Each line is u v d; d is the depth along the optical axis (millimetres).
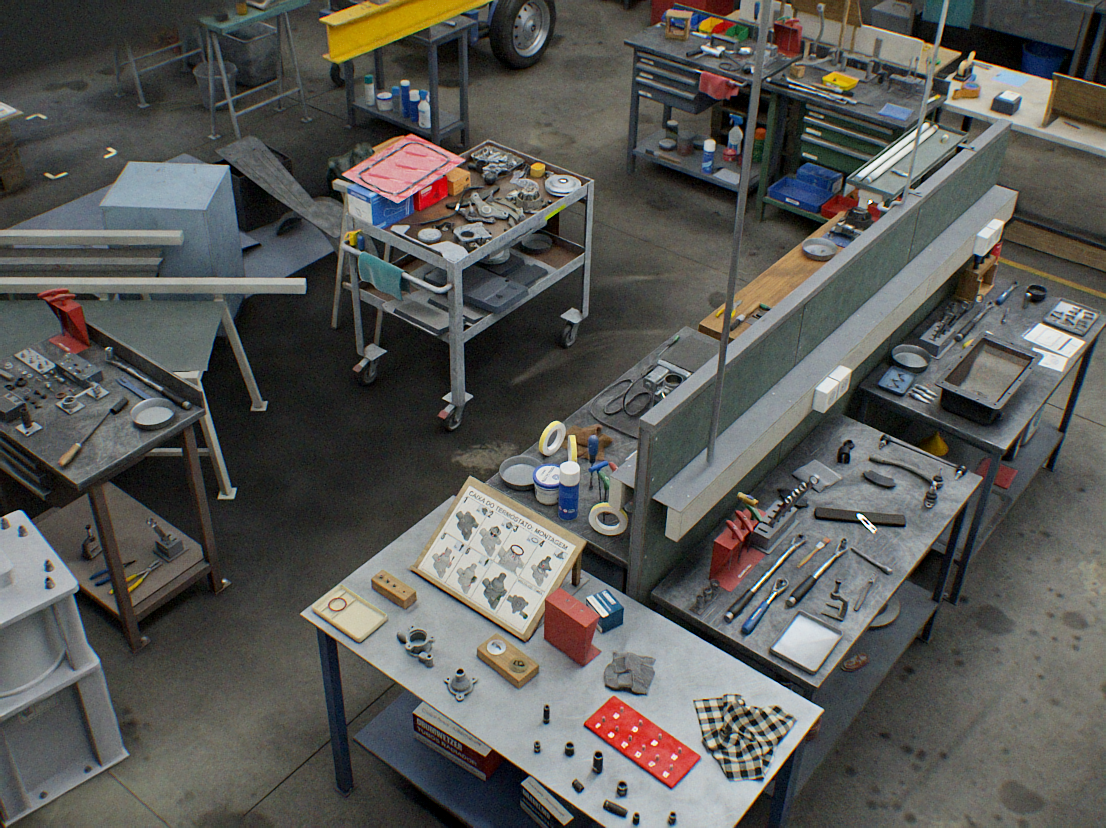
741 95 8098
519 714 3451
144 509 5078
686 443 3693
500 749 3357
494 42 8893
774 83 6840
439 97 8736
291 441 5708
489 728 3412
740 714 3413
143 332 5244
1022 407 4670
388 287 5440
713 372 3667
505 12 8768
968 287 5207
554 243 6193
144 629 4794
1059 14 8024
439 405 5941
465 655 3616
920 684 4647
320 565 5083
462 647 3639
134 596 4696
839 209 7184
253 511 5332
